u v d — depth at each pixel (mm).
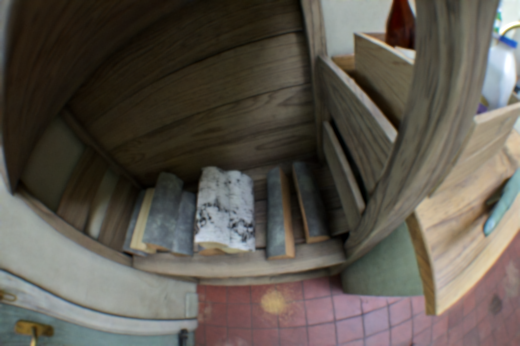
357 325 630
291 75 417
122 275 538
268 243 458
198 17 295
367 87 309
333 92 329
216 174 550
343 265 489
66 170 407
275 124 536
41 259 182
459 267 107
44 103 102
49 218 258
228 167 681
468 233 125
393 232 258
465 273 93
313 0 258
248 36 340
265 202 590
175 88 422
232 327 799
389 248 273
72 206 378
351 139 296
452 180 159
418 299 562
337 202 517
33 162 244
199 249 479
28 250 135
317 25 300
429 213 178
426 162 95
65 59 73
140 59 344
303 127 549
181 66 378
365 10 288
